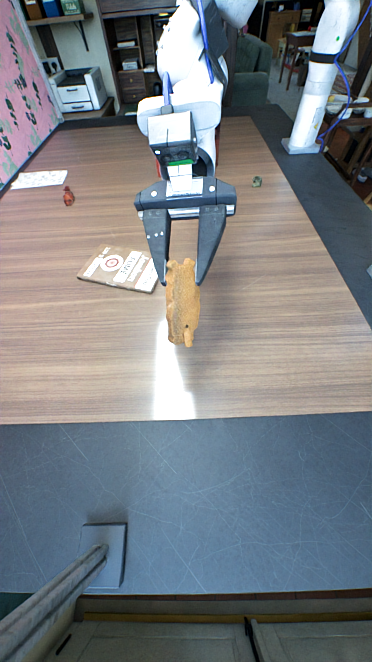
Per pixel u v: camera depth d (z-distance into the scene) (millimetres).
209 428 336
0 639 119
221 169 791
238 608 802
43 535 276
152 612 807
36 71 1028
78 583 199
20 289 514
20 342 434
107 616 803
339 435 321
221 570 251
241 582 245
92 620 798
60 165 886
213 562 255
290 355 390
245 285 485
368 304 444
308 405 343
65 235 621
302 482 293
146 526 276
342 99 1833
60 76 1705
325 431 325
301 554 255
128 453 323
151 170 815
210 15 243
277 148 874
